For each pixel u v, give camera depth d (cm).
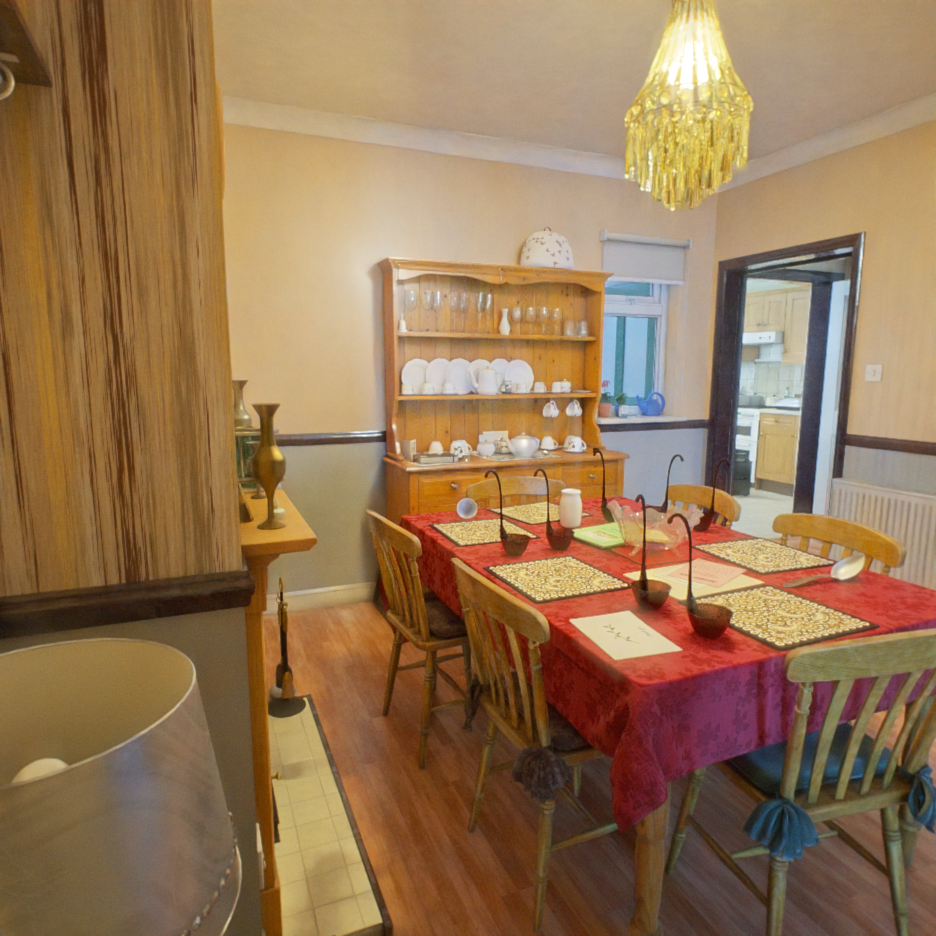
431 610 228.2
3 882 39.3
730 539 224.5
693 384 443.7
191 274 101.5
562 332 393.7
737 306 433.6
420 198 351.1
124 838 43.7
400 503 340.8
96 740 63.8
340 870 167.0
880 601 164.8
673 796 202.3
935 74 276.5
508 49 255.9
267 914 142.5
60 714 61.8
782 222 383.2
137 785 44.6
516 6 225.5
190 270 101.4
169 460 104.2
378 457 363.1
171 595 105.6
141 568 104.9
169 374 102.4
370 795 202.4
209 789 52.2
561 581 178.5
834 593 170.6
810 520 221.0
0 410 94.3
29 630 98.9
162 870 45.9
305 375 340.9
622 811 119.9
